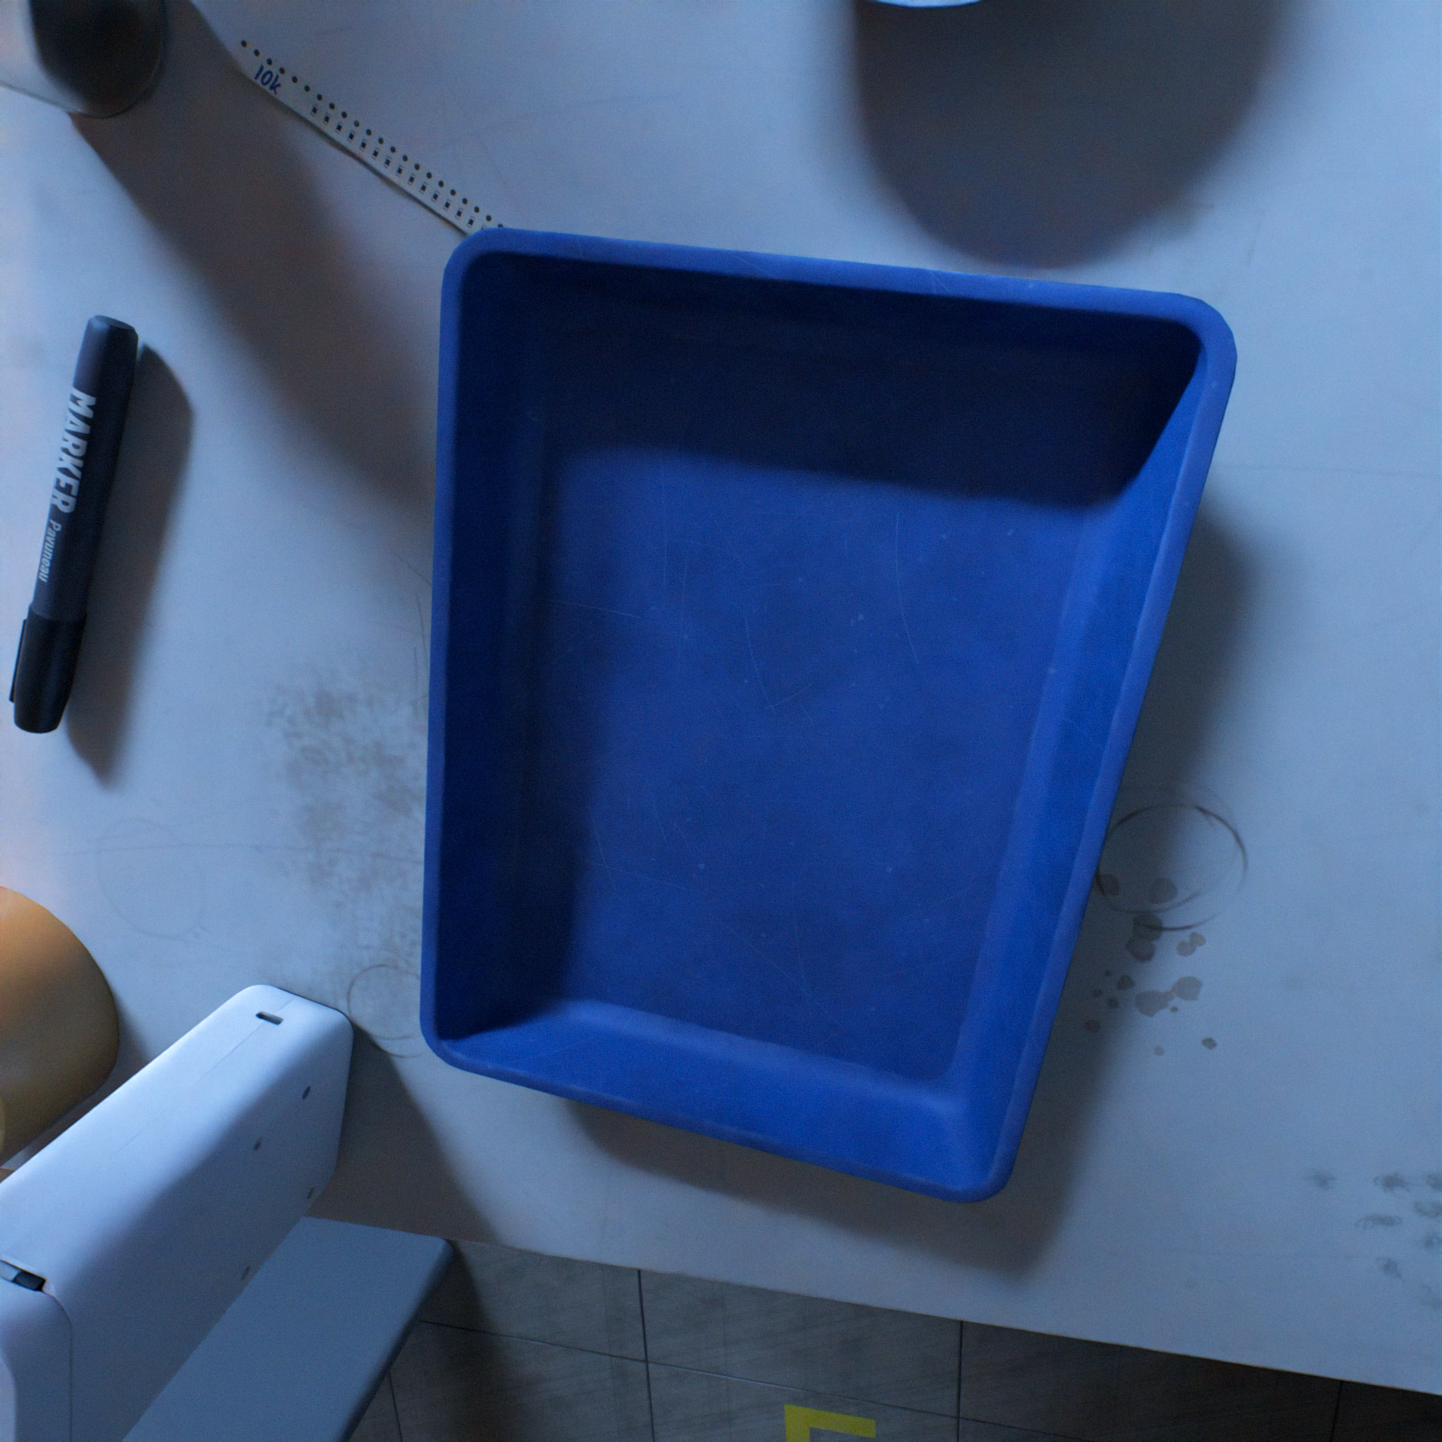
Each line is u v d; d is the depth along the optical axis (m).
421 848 0.306
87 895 0.344
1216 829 0.248
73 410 0.271
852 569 0.246
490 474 0.247
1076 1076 0.277
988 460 0.231
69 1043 0.338
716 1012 0.293
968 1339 1.241
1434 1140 0.258
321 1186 0.336
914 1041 0.280
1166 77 0.205
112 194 0.267
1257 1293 0.283
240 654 0.300
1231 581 0.230
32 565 0.308
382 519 0.276
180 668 0.307
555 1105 0.323
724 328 0.235
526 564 0.264
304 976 0.332
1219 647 0.235
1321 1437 1.163
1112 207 0.214
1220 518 0.227
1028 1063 0.244
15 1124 0.321
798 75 0.221
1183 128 0.207
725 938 0.285
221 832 0.322
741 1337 1.327
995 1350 1.236
